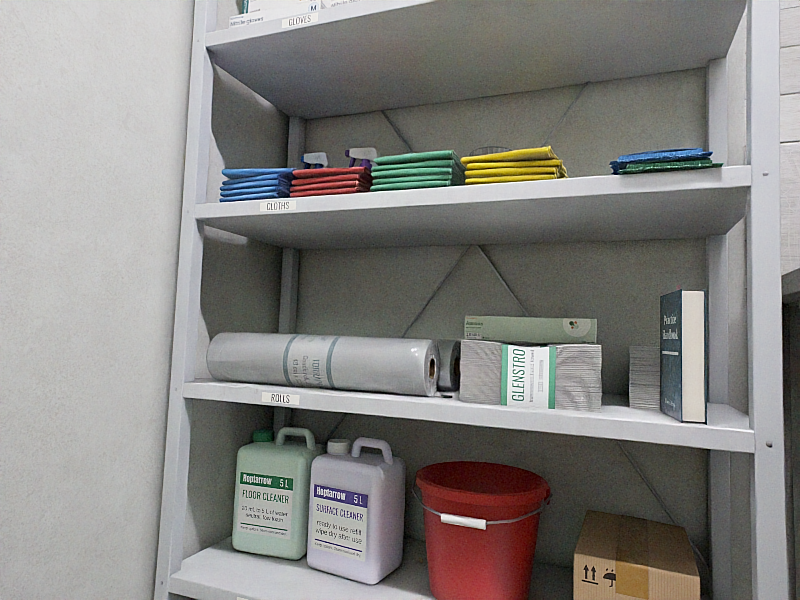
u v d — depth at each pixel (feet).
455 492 3.235
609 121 4.200
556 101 4.362
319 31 3.642
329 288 4.986
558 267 4.250
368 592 3.493
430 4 3.303
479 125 4.583
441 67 4.061
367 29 3.596
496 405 3.049
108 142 3.382
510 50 3.791
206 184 3.921
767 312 2.510
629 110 4.154
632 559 2.942
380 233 4.107
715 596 3.565
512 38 3.641
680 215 3.204
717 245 3.721
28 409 2.939
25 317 2.919
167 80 3.820
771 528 2.440
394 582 3.646
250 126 4.680
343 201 3.384
